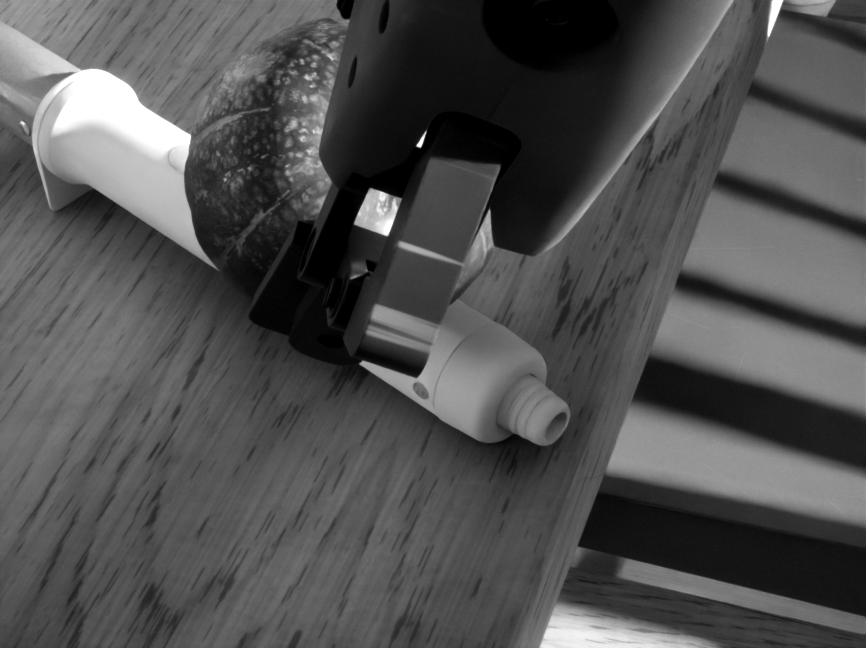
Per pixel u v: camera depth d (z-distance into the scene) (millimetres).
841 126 1066
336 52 415
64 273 514
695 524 888
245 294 419
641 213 528
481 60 300
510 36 300
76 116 511
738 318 939
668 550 905
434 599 420
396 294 322
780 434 875
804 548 874
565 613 794
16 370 484
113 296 506
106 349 489
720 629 786
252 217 407
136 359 486
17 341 492
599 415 467
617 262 511
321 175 404
